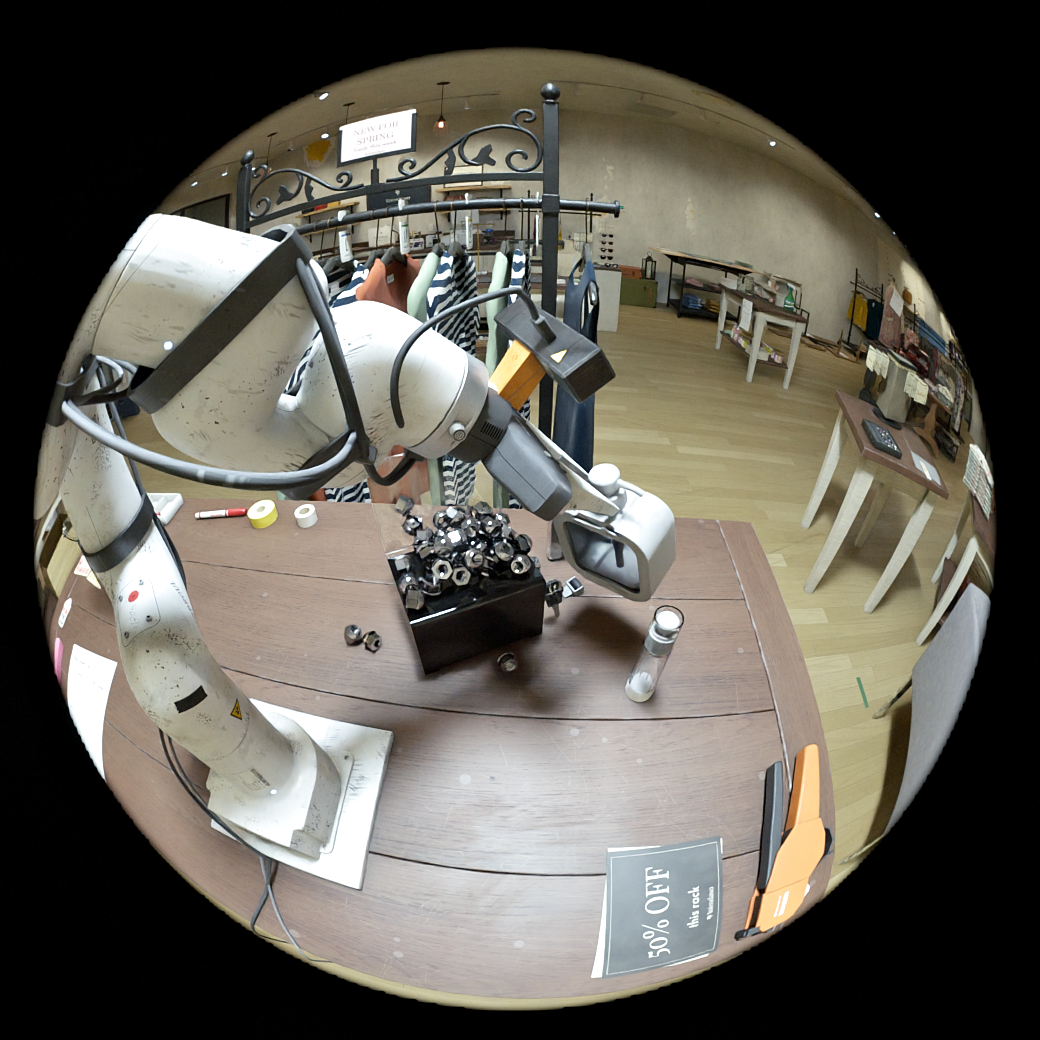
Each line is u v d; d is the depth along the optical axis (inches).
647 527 16.16
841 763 40.49
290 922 9.79
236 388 6.88
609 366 10.08
